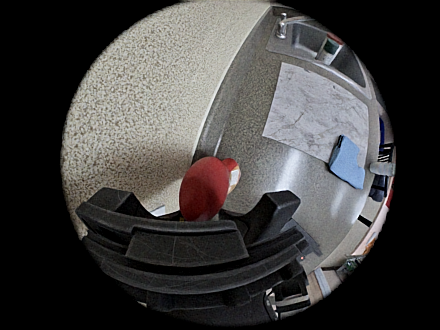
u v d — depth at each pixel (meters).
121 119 0.055
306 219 0.196
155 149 0.110
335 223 0.161
